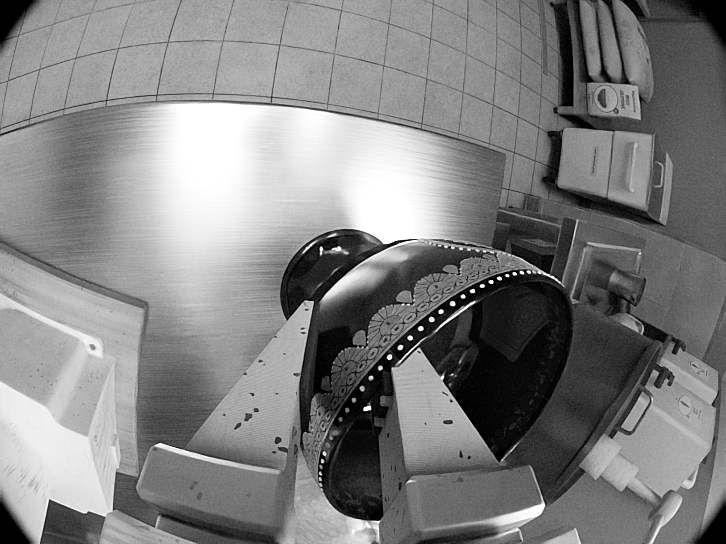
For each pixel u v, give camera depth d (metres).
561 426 0.269
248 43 0.778
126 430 0.169
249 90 0.845
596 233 0.593
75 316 0.133
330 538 0.127
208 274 0.178
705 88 0.620
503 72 1.198
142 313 0.155
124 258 0.151
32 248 0.114
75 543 0.161
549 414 0.287
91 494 0.094
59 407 0.087
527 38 1.182
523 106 1.314
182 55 0.701
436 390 0.064
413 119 1.112
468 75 1.135
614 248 0.628
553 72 1.329
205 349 0.193
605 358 0.274
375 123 0.190
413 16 0.945
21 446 0.058
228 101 0.150
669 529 0.217
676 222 1.097
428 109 1.122
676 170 1.035
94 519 0.181
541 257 0.911
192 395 0.199
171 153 0.145
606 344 0.288
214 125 0.151
